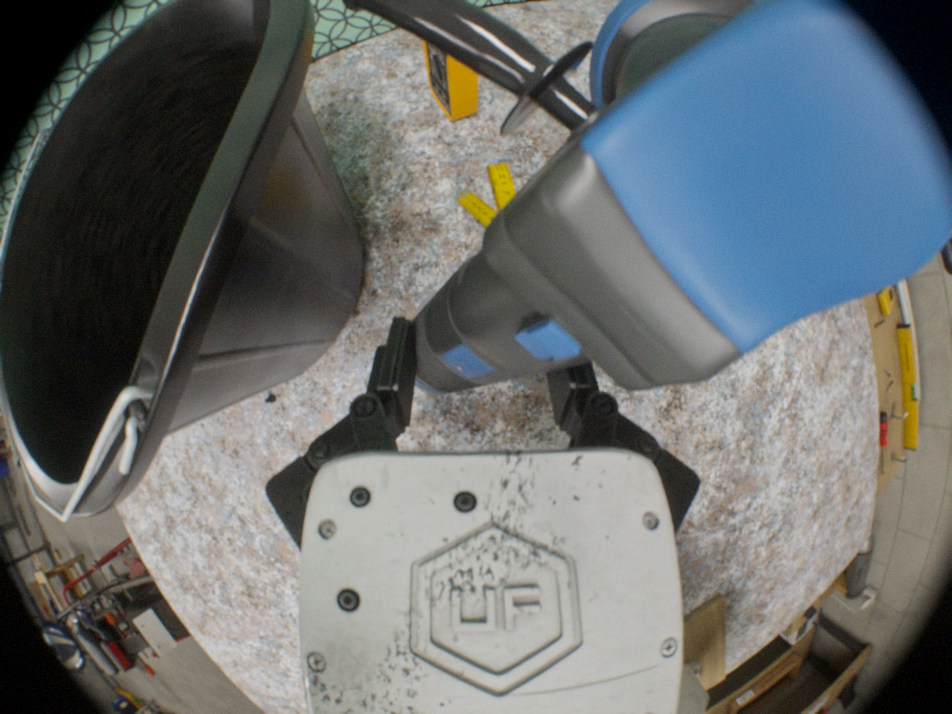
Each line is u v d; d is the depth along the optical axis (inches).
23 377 3.14
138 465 2.75
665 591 2.45
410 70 12.72
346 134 12.75
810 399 13.72
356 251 10.67
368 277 12.98
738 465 13.63
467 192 12.84
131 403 2.51
